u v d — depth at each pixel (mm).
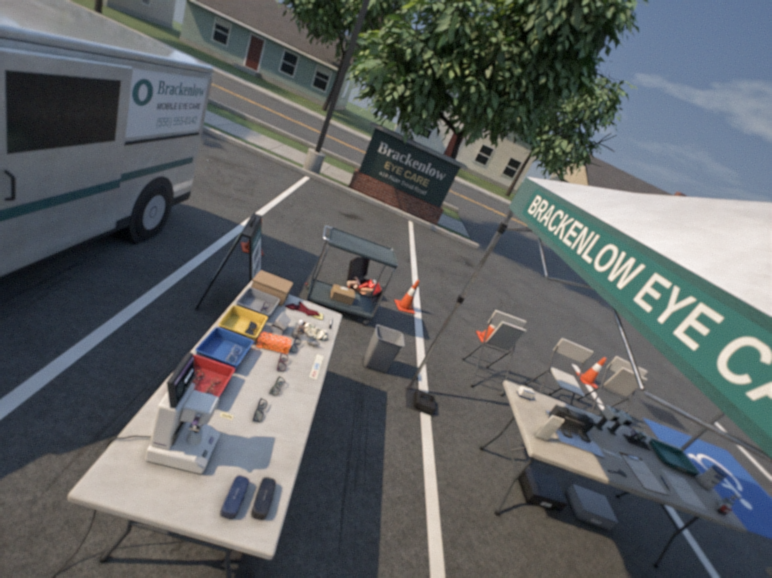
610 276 1607
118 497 1386
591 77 8427
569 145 22796
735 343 1038
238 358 2205
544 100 8824
